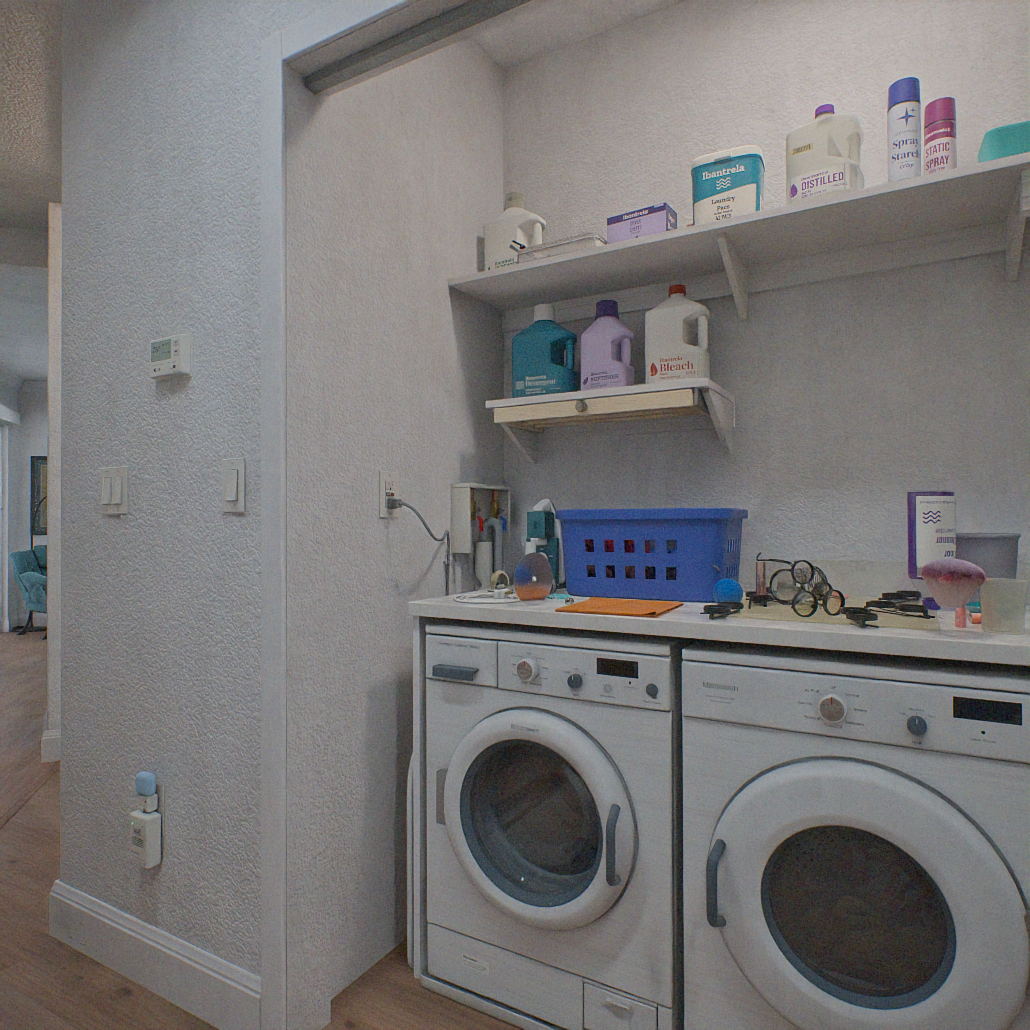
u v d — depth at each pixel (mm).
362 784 1663
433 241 1925
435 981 1587
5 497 6922
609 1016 1396
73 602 1799
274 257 1408
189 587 1560
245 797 1462
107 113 1733
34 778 2938
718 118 1909
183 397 1575
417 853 1642
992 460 1593
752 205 1619
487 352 2165
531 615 1469
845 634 1167
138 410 1661
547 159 2174
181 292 1580
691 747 1315
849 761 1186
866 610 1277
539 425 2069
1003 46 1586
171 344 1559
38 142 2674
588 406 1767
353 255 1649
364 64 1380
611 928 1394
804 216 1540
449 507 1982
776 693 1232
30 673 4992
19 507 7166
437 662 1605
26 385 7155
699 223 1672
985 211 1518
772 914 1215
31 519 7175
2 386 6801
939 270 1647
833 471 1759
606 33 2077
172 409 1595
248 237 1467
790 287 1813
